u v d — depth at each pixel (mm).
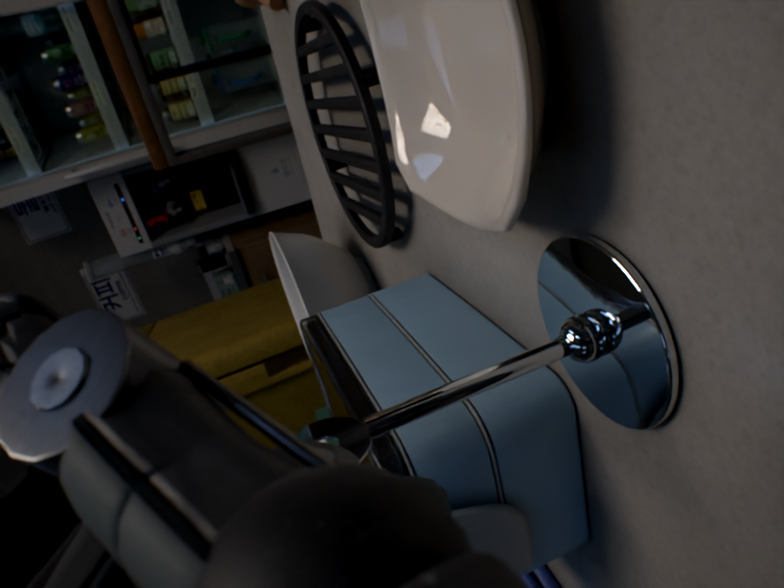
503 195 227
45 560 3743
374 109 376
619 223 207
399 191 432
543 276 261
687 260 182
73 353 71
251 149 2501
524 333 314
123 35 1246
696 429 206
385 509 50
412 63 282
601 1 176
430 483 116
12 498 3433
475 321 351
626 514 277
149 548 54
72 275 2968
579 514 313
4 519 3480
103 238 2944
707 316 182
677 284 190
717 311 177
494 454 279
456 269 377
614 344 225
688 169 168
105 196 2363
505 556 285
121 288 3098
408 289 411
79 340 73
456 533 53
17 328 84
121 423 64
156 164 1476
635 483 259
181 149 2210
